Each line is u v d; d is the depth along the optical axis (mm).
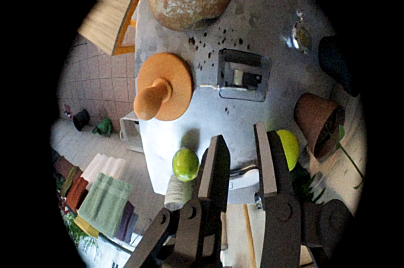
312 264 106
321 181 168
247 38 117
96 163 542
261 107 171
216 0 66
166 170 256
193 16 77
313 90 144
